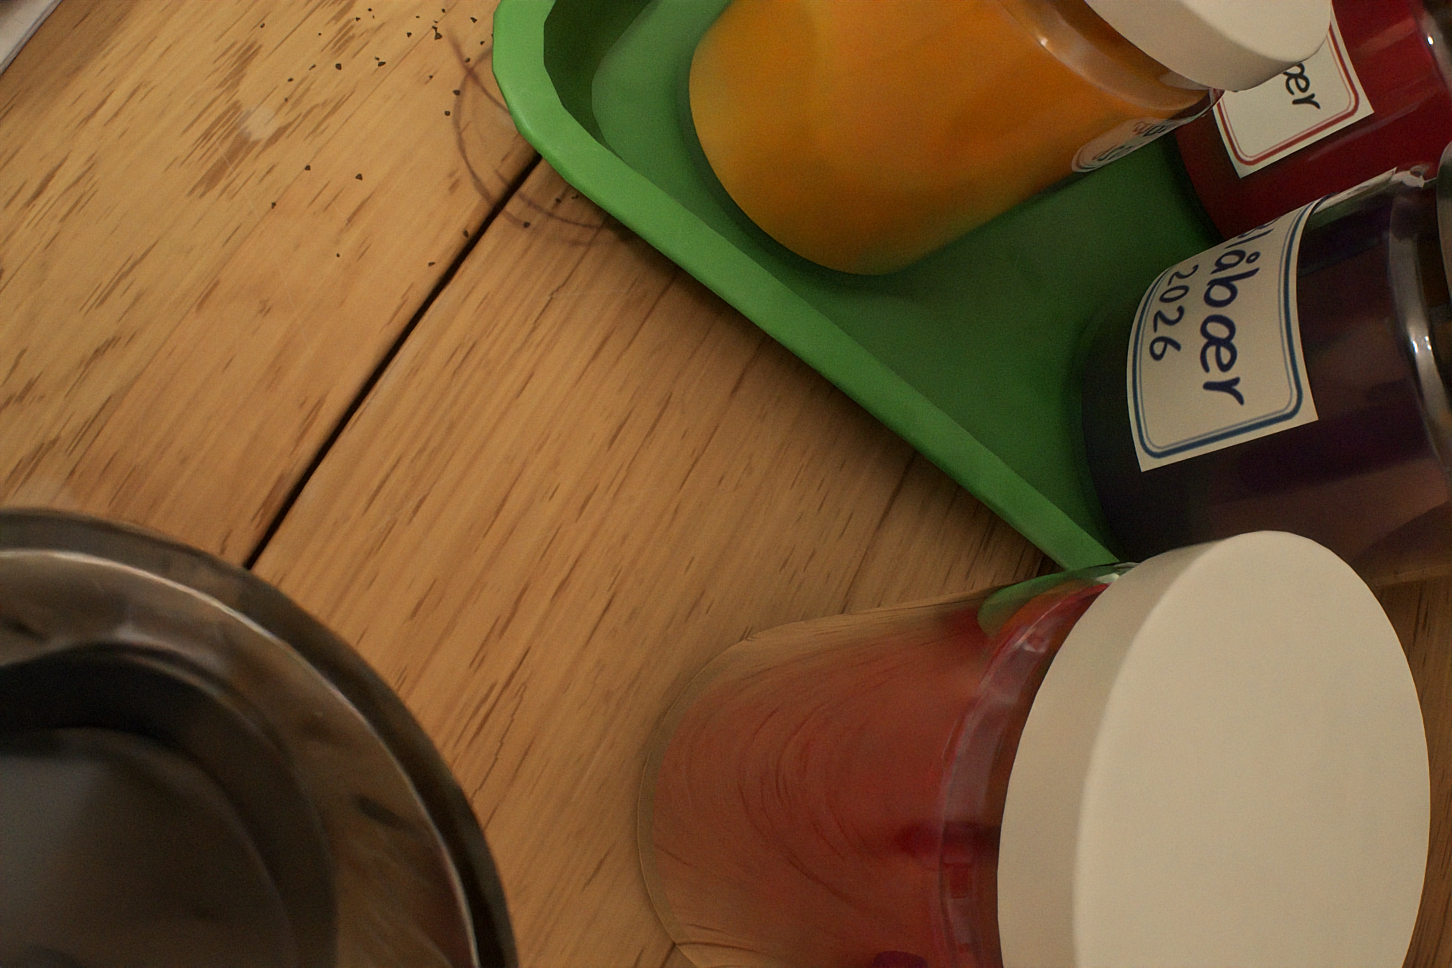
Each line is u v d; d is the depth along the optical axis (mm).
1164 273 242
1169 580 109
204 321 172
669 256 191
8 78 161
